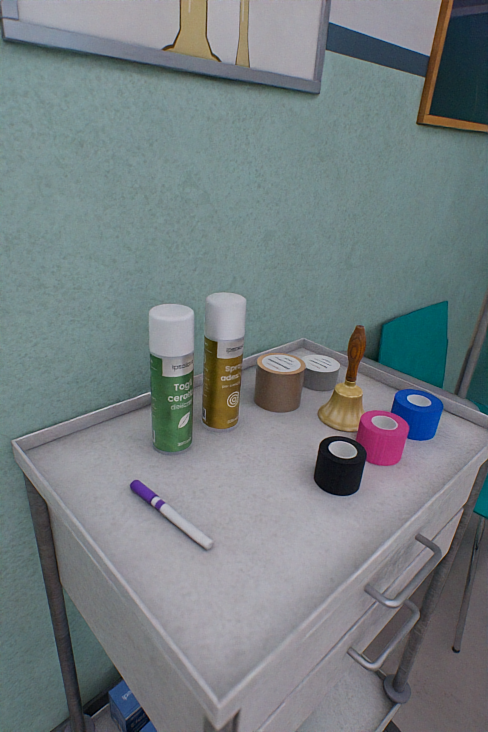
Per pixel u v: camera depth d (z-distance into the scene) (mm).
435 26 990
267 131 780
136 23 568
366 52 874
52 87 537
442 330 1476
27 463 566
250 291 899
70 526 499
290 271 961
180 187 704
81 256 637
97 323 693
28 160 548
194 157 702
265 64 721
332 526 530
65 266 626
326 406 735
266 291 932
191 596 439
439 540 722
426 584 1484
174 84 637
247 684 355
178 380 579
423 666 1248
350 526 532
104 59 564
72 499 543
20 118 526
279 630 414
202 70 645
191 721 455
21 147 538
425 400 715
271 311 967
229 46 667
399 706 1057
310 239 967
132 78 595
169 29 599
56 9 506
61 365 678
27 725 922
